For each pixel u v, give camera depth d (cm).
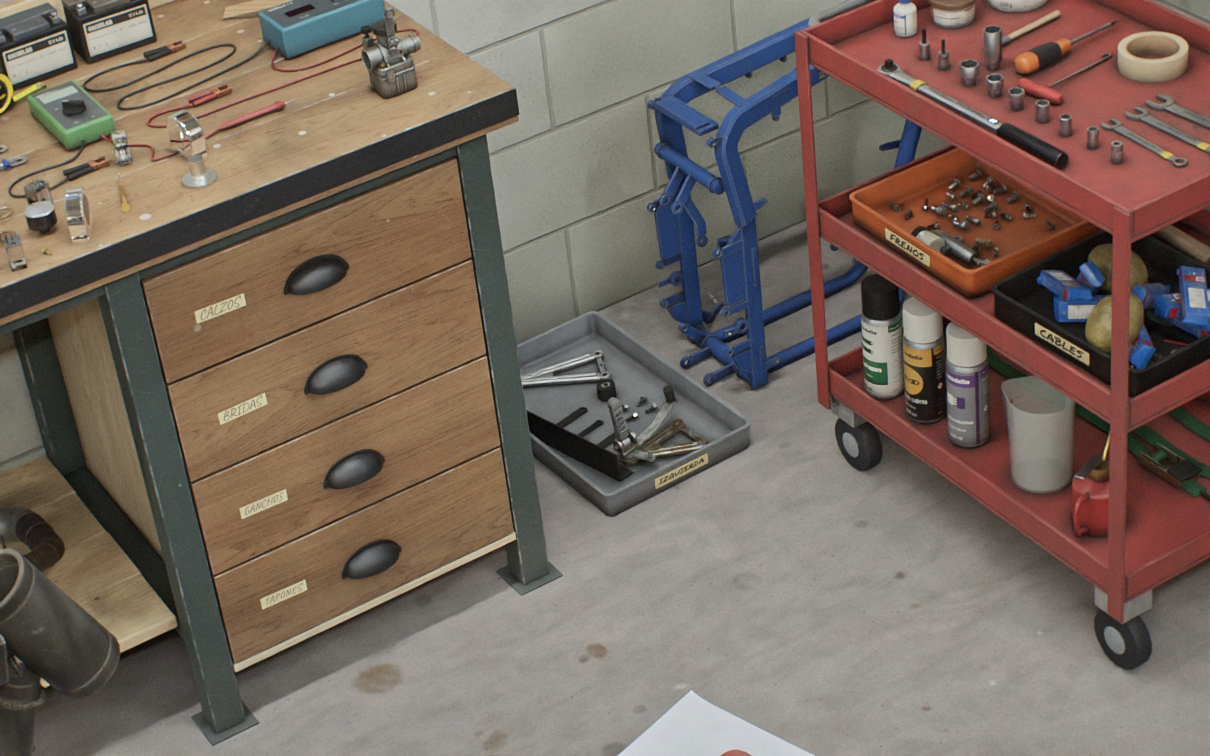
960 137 341.6
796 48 369.2
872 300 387.4
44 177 337.6
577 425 428.4
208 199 327.4
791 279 461.0
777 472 411.4
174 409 341.6
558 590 391.6
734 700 365.6
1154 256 364.1
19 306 316.5
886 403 396.8
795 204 474.7
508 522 385.0
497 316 366.1
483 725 366.9
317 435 357.2
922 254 370.7
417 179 347.6
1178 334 350.7
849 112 472.2
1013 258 365.1
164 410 340.8
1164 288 353.4
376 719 370.6
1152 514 365.9
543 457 418.7
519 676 375.3
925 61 364.1
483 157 352.2
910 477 406.3
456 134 342.6
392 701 373.6
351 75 353.6
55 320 383.3
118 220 325.3
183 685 382.0
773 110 409.0
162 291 332.4
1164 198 317.6
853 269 455.5
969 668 365.9
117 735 373.9
